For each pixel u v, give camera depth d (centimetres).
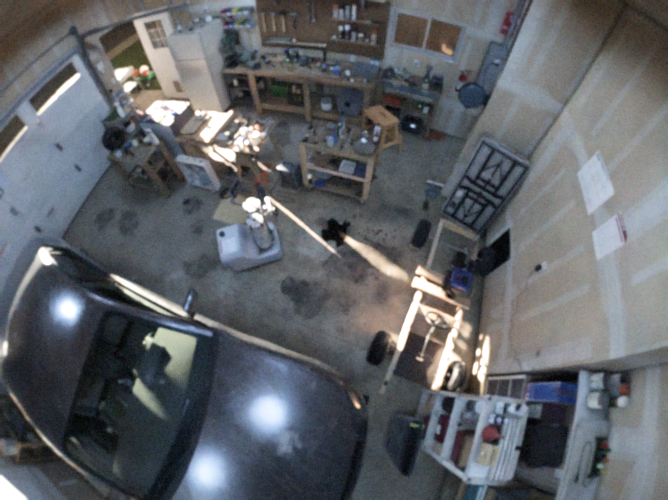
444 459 144.2
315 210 336.0
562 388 127.3
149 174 292.9
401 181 360.8
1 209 186.6
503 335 218.0
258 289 289.6
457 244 320.2
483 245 320.6
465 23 244.6
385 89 377.1
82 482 157.8
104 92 303.4
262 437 150.8
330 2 268.8
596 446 91.5
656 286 74.0
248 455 143.5
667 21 36.2
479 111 351.8
